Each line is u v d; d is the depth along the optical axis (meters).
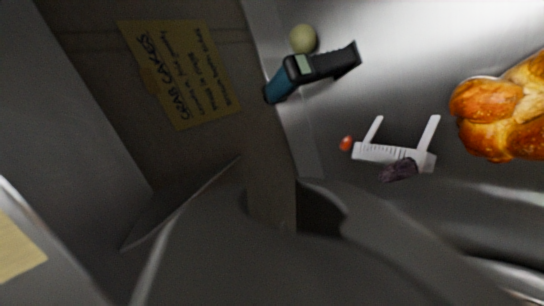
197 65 0.330
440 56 0.224
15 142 0.098
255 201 0.425
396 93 0.283
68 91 0.188
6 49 0.129
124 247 0.139
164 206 0.206
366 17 0.272
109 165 0.193
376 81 0.300
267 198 0.446
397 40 0.253
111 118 0.267
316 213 0.084
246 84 0.394
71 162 0.135
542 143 0.151
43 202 0.096
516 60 0.180
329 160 0.493
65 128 0.150
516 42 0.176
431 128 0.243
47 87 0.154
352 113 0.366
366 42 0.287
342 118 0.393
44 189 0.101
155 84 0.293
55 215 0.099
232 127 0.381
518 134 0.165
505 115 0.168
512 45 0.178
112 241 0.135
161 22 0.294
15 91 0.117
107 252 0.124
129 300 0.121
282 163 0.468
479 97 0.174
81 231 0.111
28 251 0.087
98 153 0.183
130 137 0.282
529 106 0.161
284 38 0.429
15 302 0.086
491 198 0.243
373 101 0.319
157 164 0.305
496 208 0.243
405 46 0.248
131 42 0.273
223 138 0.370
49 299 0.092
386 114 0.310
